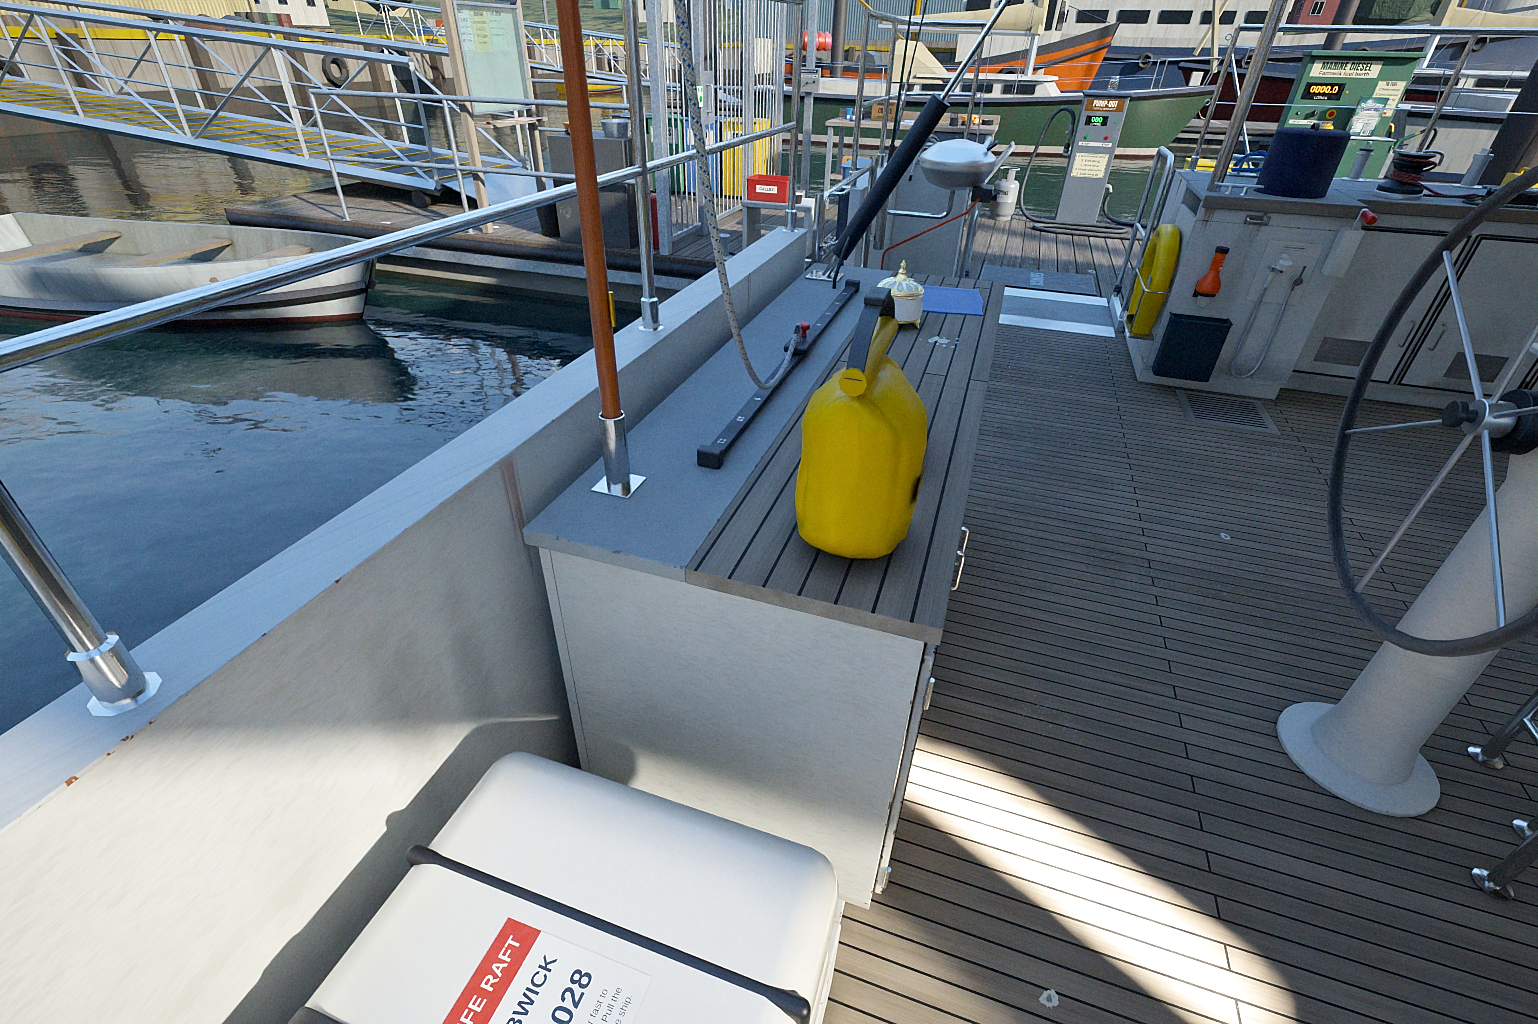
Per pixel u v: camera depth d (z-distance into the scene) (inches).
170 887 28.11
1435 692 61.04
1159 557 97.85
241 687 29.33
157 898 27.69
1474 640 46.71
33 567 23.01
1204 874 60.15
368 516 37.07
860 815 47.85
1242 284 133.04
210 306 26.74
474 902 33.38
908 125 275.26
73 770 24.04
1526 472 52.05
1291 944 55.53
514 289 264.11
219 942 30.75
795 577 39.40
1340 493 68.22
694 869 34.90
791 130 89.35
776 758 47.63
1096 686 77.75
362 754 36.68
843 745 44.62
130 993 27.41
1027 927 56.26
